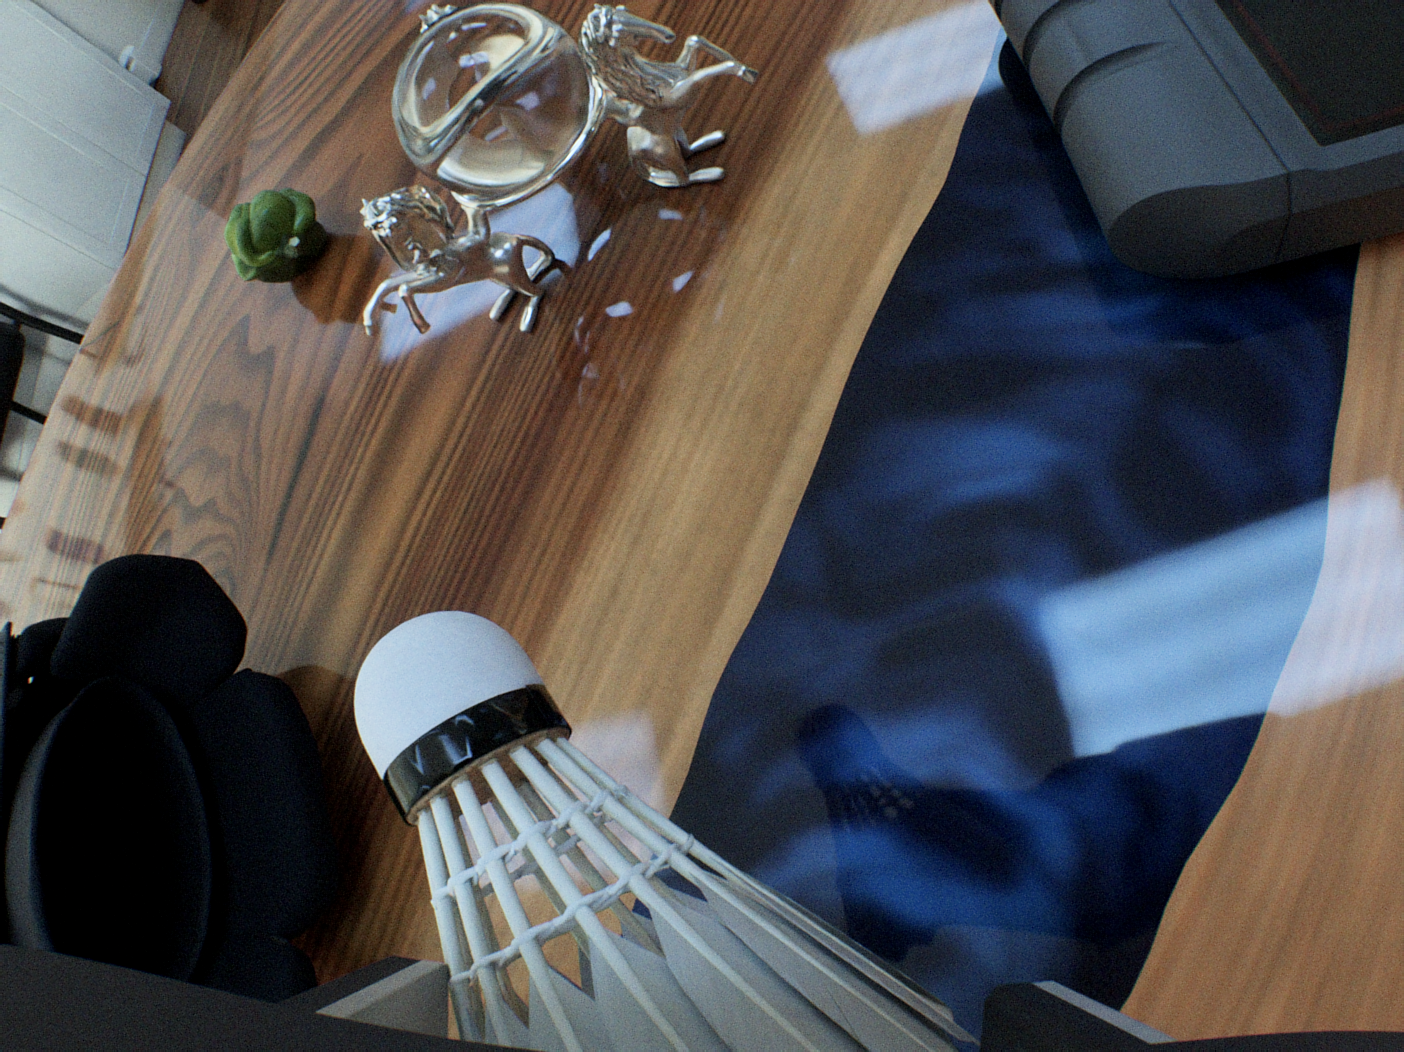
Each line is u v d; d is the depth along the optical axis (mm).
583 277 255
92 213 1903
